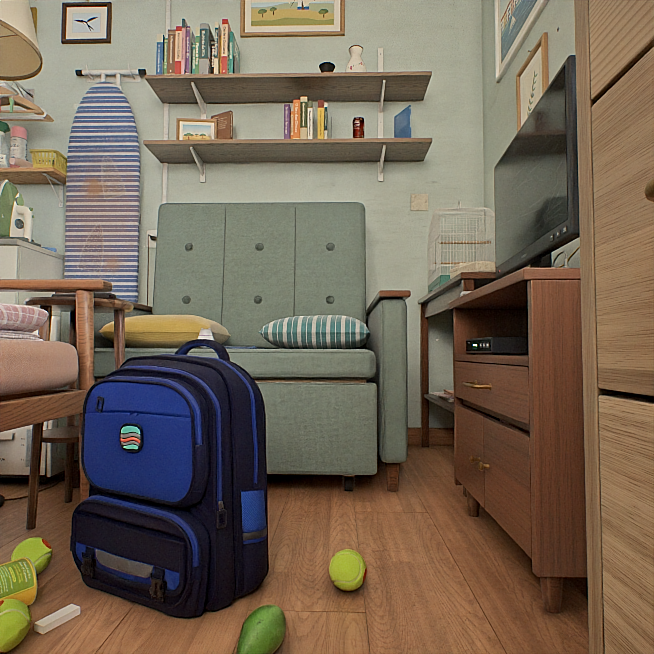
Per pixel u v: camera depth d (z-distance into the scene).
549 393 0.770
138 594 0.794
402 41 2.291
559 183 0.851
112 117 2.213
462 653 0.676
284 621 0.679
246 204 1.999
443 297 1.773
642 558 0.257
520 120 1.770
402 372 1.429
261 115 2.292
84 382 1.079
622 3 0.276
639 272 0.260
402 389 1.426
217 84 2.131
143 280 2.268
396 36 2.293
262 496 0.868
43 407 0.919
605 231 0.293
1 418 0.805
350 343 1.522
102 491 0.870
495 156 2.079
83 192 2.204
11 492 1.433
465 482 1.178
